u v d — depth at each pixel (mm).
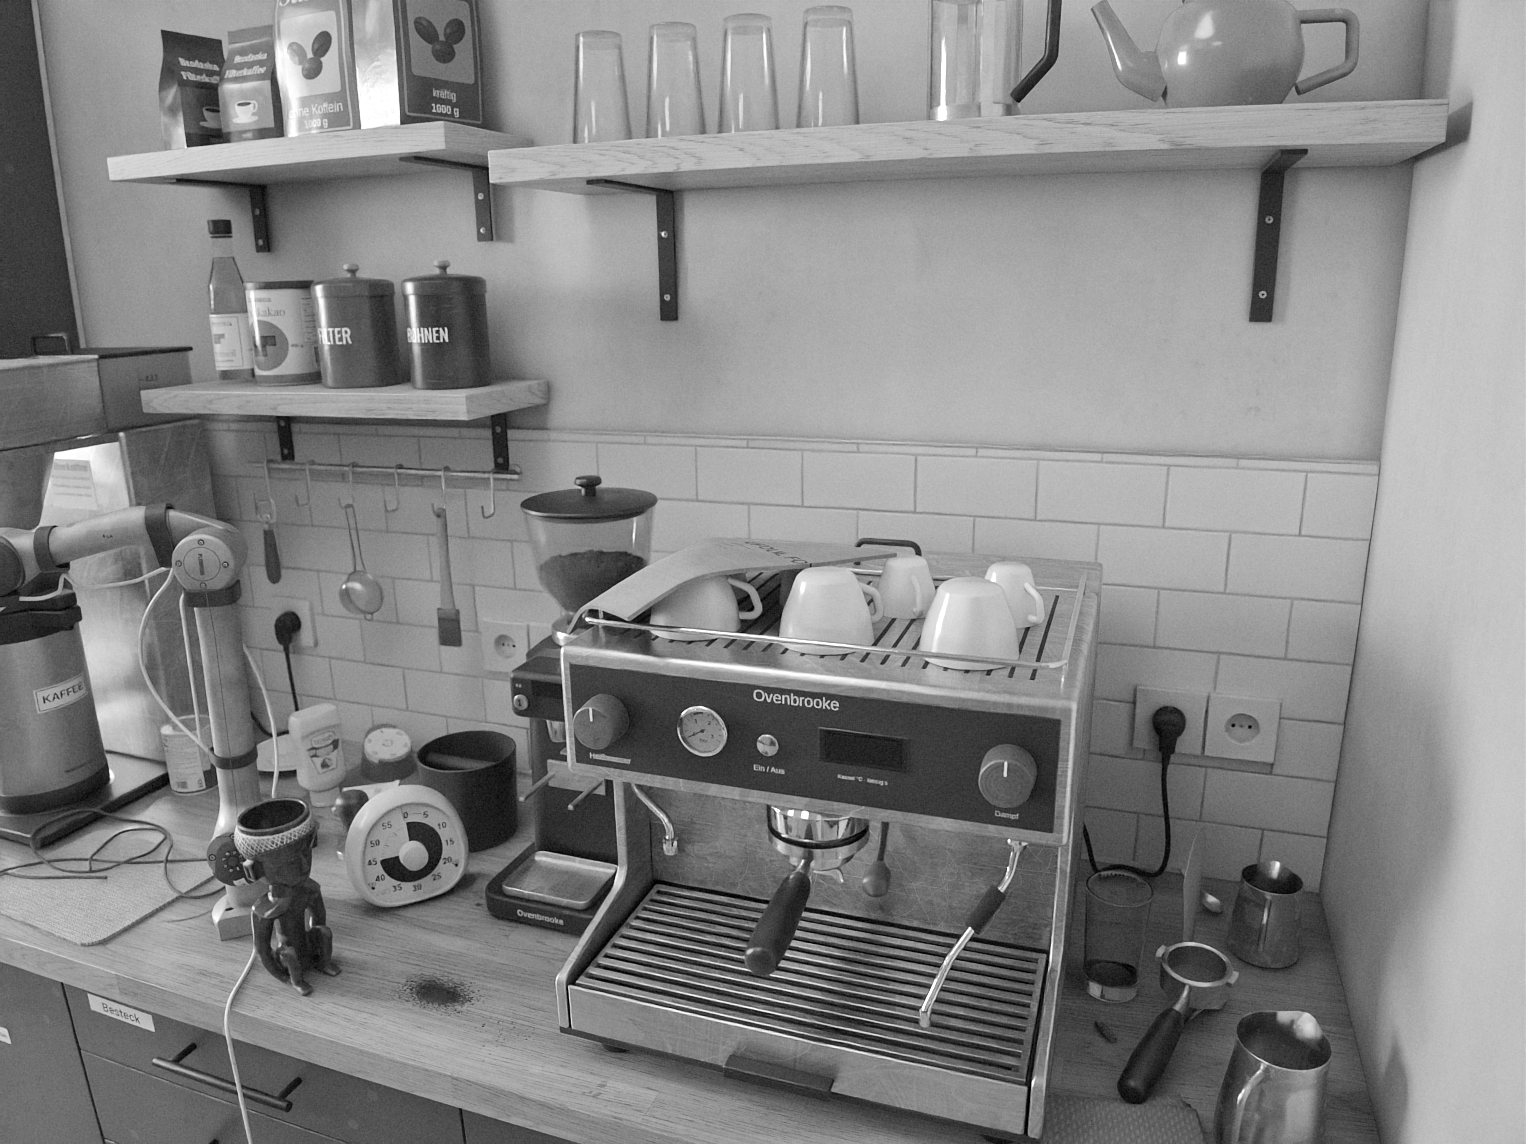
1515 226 760
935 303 1287
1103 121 976
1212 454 1216
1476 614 796
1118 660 1313
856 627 941
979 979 1009
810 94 1272
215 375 1696
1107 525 1276
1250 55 957
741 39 1283
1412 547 1000
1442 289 950
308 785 1531
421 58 1274
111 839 1458
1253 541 1224
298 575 1731
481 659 1646
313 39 1350
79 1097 1345
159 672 1610
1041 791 848
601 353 1454
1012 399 1285
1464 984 744
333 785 1558
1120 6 1136
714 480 1436
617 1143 970
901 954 1050
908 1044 927
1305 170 1117
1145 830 1356
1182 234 1175
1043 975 1016
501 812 1440
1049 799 848
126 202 1671
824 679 891
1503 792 706
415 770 1673
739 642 974
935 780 877
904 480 1347
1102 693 1330
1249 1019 920
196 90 1441
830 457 1372
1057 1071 1013
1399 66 1063
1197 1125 924
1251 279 1163
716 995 994
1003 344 1272
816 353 1353
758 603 1012
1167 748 1279
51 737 1490
